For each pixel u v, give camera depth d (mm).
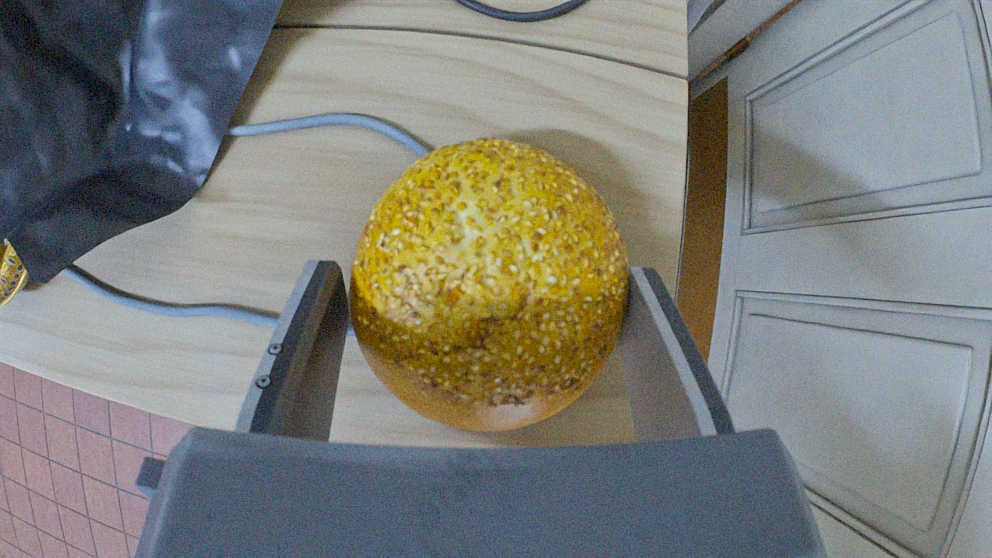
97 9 99
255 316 130
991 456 249
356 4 132
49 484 925
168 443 966
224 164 131
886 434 401
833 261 533
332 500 53
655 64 141
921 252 376
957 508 274
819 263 564
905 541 332
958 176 328
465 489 57
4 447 903
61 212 94
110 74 116
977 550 232
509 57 137
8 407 905
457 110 136
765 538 51
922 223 375
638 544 51
